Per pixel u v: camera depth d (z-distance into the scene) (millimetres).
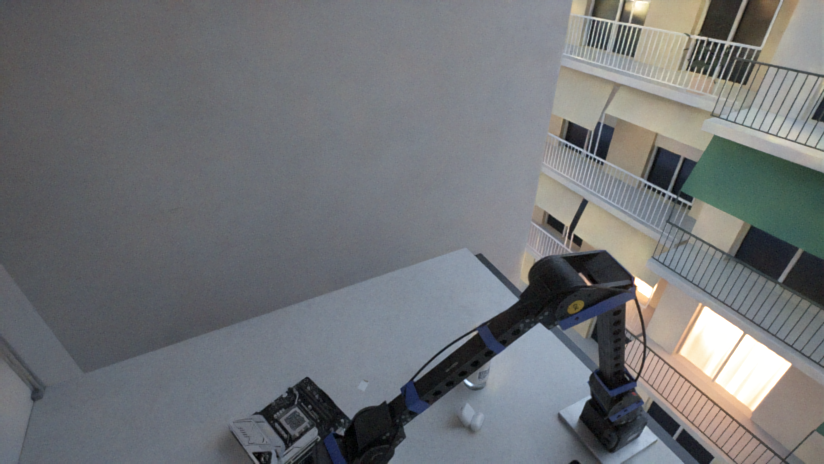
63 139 1095
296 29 1206
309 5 1189
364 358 1137
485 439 951
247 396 1047
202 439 958
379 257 1814
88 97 1073
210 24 1108
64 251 1237
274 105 1289
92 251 1272
